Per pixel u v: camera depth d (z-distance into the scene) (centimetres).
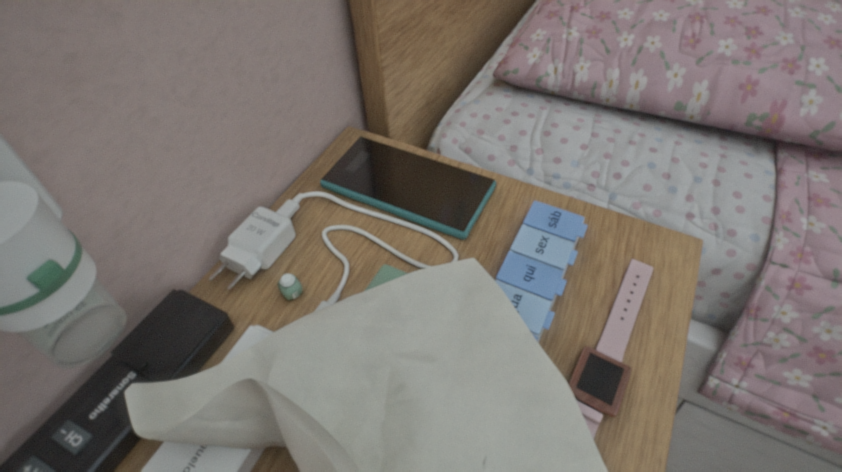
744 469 65.6
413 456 28.8
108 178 31.1
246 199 43.2
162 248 36.5
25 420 31.1
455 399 29.8
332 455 19.5
